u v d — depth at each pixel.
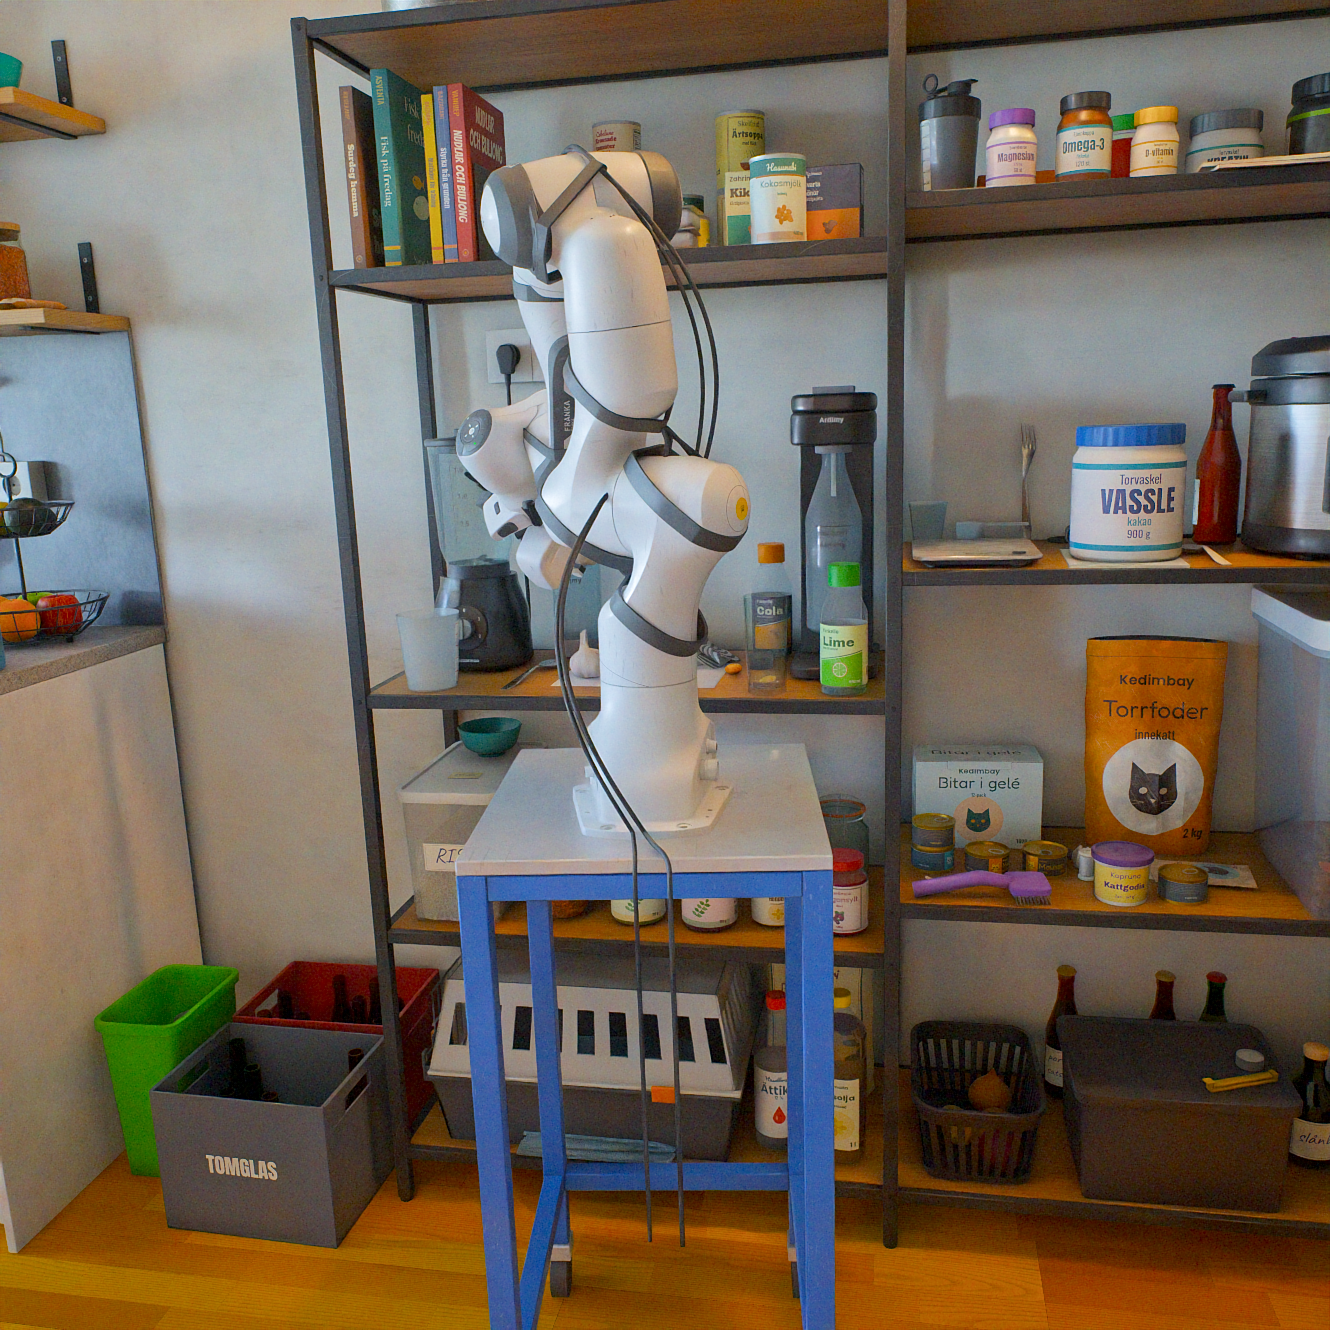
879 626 2.050
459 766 2.030
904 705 2.071
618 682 1.350
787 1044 1.681
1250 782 1.989
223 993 2.154
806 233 1.697
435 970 2.308
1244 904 1.706
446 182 1.710
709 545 1.275
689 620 1.345
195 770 2.366
